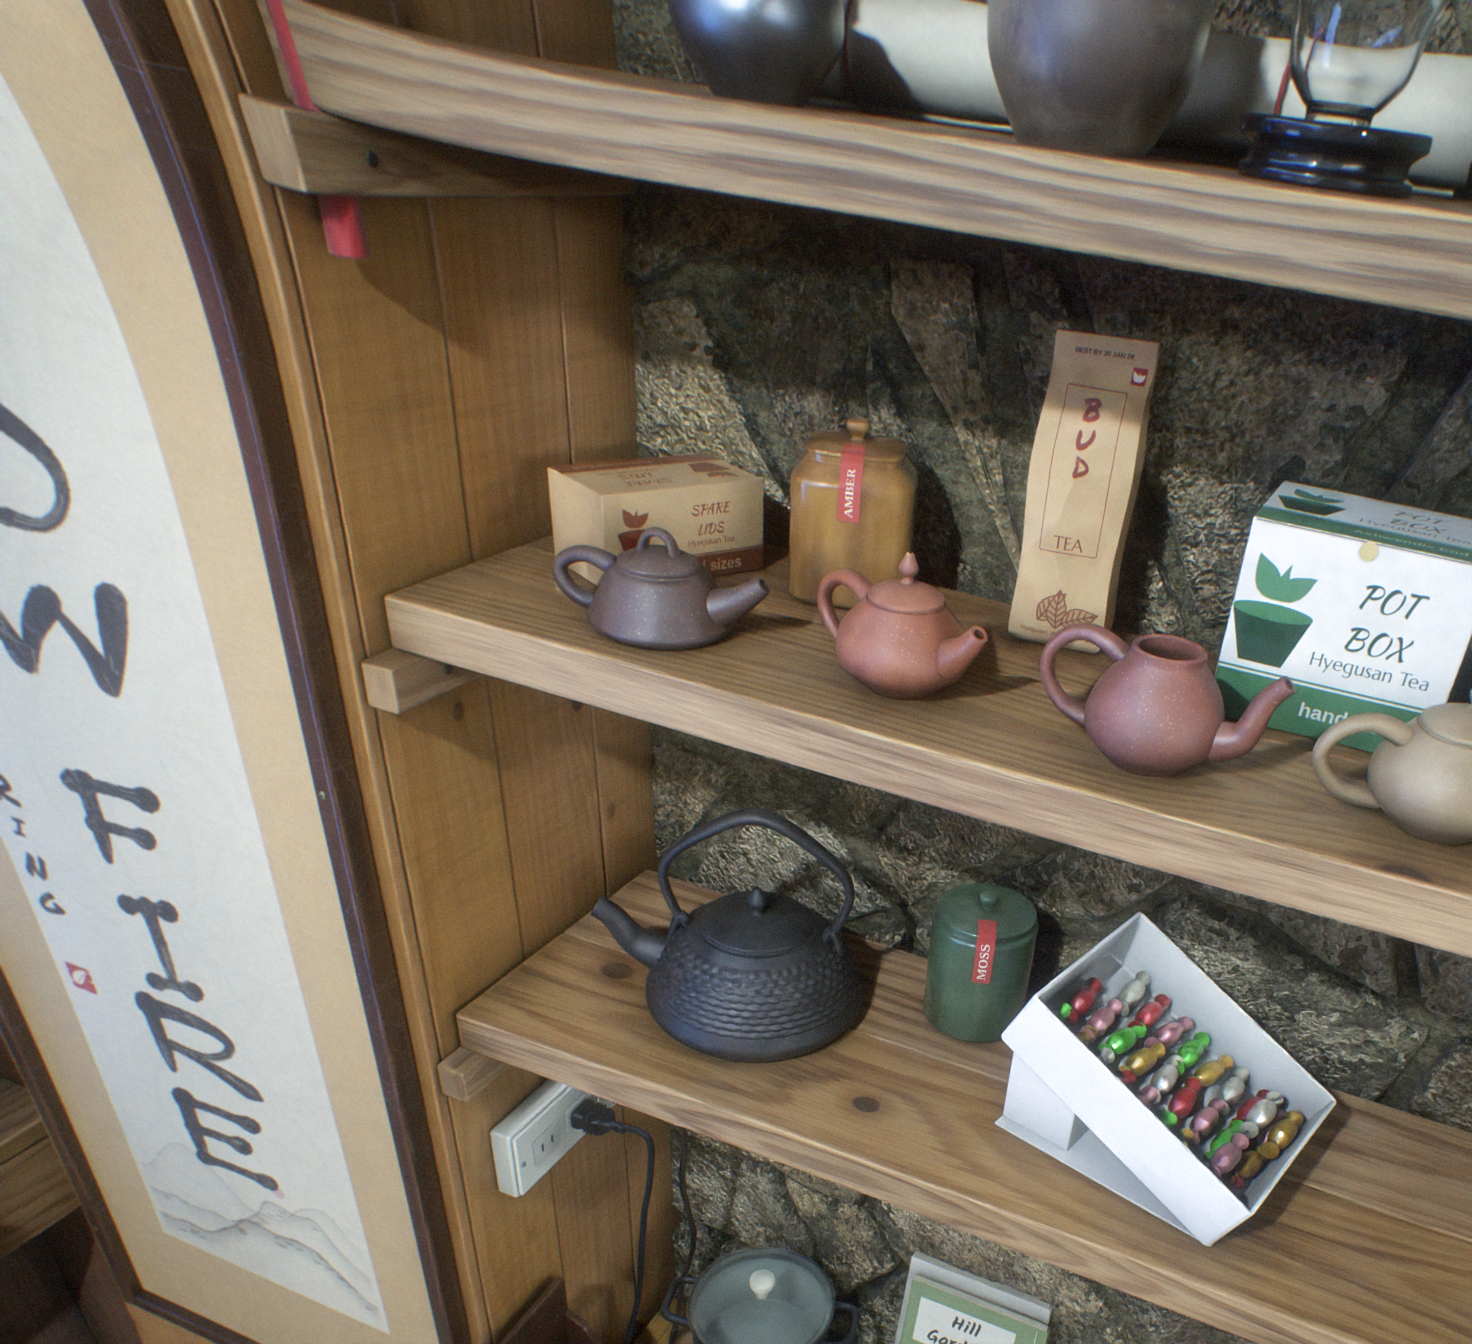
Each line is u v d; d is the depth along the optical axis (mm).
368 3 634
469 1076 933
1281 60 599
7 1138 1405
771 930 914
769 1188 1338
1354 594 677
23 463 737
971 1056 955
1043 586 777
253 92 592
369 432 699
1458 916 600
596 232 822
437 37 652
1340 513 701
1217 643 857
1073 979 904
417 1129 953
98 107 599
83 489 731
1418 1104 982
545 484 851
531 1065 926
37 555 775
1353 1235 846
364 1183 1029
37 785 903
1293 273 485
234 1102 1038
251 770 809
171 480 703
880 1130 875
